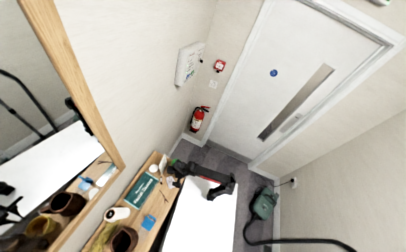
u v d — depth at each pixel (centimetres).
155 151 107.7
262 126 157.7
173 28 55.9
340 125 111.4
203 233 80.7
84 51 26.7
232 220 90.6
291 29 86.8
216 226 85.5
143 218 74.6
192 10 62.4
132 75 46.9
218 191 76.6
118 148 58.9
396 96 79.1
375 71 76.2
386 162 81.1
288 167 178.2
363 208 82.6
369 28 63.9
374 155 90.6
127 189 82.8
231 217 91.9
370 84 82.0
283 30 89.2
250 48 99.7
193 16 66.7
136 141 74.3
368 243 70.7
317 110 112.3
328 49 85.2
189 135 210.7
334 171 119.0
